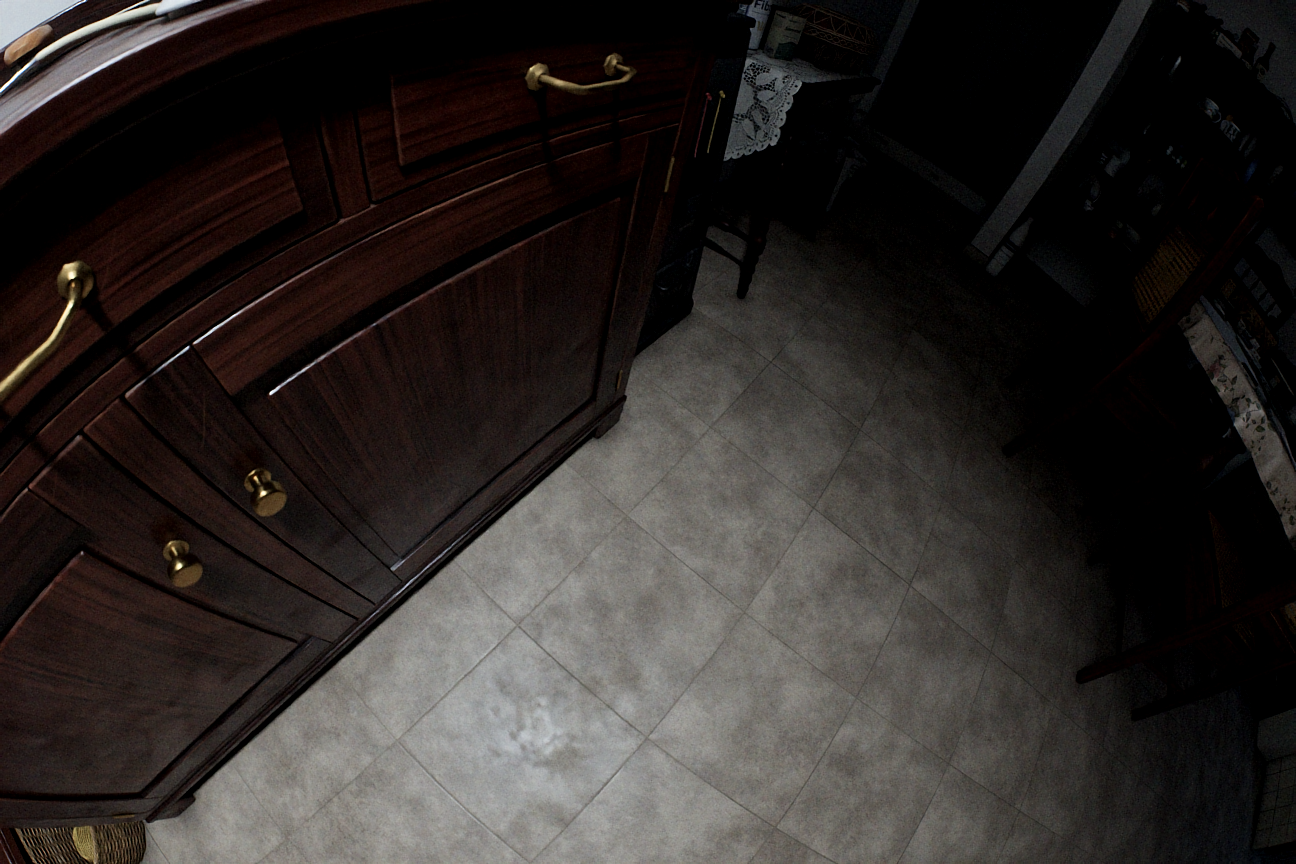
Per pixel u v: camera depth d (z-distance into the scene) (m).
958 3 2.045
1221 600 0.524
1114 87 1.240
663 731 0.712
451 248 0.357
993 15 2.513
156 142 0.128
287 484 0.352
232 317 0.229
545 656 0.754
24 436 0.121
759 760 0.701
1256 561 0.650
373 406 0.399
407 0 0.170
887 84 2.221
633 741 0.695
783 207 1.678
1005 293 1.896
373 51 0.194
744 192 1.750
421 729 0.637
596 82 0.341
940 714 0.779
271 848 0.433
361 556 0.527
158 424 0.212
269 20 0.125
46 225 0.096
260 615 0.406
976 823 0.629
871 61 2.000
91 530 0.185
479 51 0.243
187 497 0.259
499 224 0.383
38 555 0.144
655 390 1.128
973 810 0.648
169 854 0.333
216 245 0.190
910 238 1.932
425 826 0.542
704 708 0.746
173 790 0.365
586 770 0.654
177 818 0.388
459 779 0.604
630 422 1.063
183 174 0.149
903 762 0.714
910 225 2.024
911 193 2.311
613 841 0.587
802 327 1.369
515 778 0.624
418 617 0.745
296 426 0.330
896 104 2.506
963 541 1.040
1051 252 2.005
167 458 0.230
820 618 0.876
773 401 1.178
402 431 0.459
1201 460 0.865
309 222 0.238
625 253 0.594
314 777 0.537
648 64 0.369
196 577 0.267
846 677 0.811
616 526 0.919
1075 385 1.612
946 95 3.308
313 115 0.194
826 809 0.653
